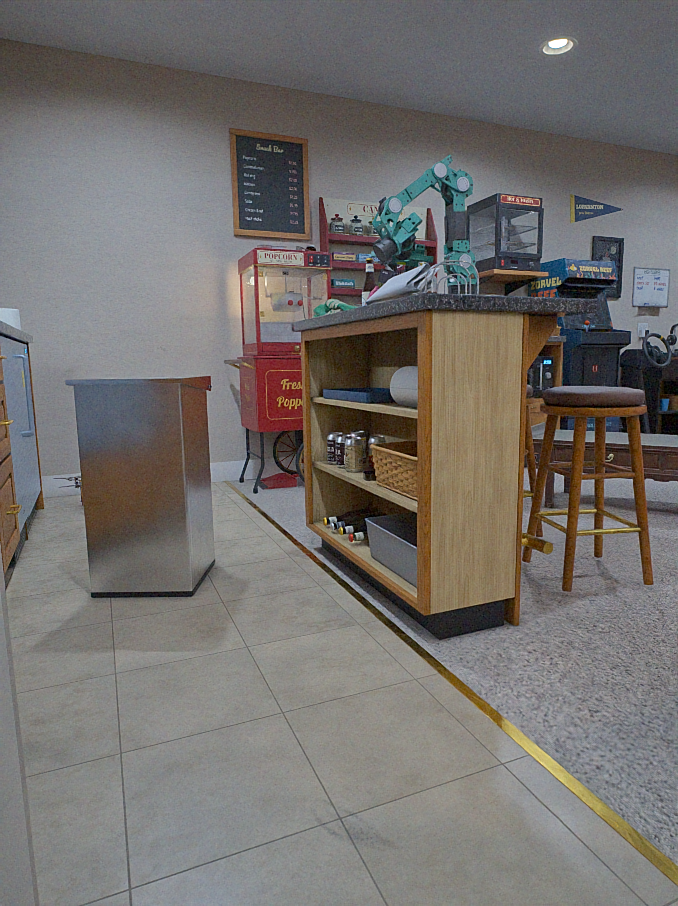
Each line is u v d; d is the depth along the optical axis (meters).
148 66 3.366
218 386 3.763
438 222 4.216
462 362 1.493
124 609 1.839
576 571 2.112
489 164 4.315
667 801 1.010
